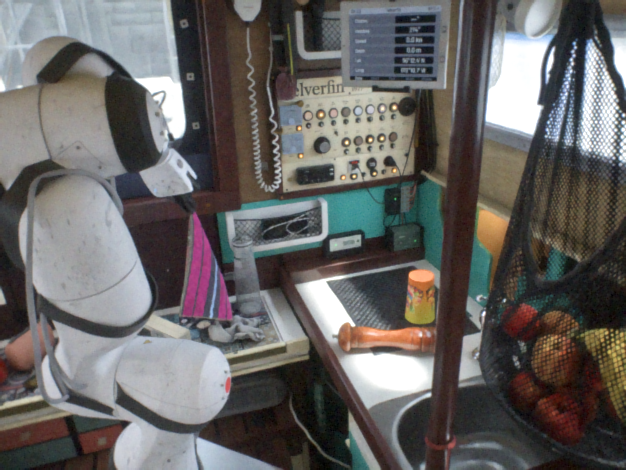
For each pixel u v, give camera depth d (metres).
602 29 0.713
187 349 0.638
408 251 1.627
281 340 1.348
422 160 1.573
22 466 1.327
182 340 0.659
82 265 0.495
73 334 0.544
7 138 0.491
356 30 1.121
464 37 0.482
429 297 1.292
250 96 1.329
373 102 1.451
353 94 1.423
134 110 0.513
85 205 0.484
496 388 0.768
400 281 1.528
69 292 0.505
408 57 1.100
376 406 1.055
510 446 1.120
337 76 1.388
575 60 0.737
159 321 1.356
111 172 0.544
